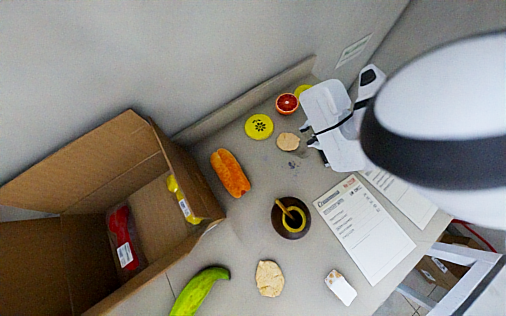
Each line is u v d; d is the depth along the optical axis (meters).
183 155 0.353
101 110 0.240
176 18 0.208
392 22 0.642
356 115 0.202
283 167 0.399
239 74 0.364
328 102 0.237
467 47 0.063
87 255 0.293
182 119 0.366
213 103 0.388
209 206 0.297
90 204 0.327
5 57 0.137
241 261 0.321
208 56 0.282
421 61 0.078
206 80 0.321
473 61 0.058
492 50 0.055
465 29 0.501
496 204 0.072
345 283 0.275
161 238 0.348
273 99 0.496
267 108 0.482
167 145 0.259
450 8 0.502
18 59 0.145
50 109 0.196
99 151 0.261
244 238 0.338
